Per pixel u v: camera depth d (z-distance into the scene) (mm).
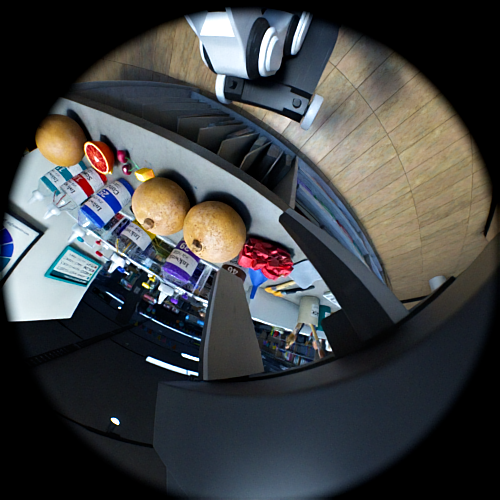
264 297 507
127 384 1069
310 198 386
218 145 467
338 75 236
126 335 2514
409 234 744
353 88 259
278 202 193
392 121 288
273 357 4167
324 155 636
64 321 1064
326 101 369
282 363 3658
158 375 1775
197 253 189
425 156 301
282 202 200
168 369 2201
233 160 545
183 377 2178
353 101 312
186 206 192
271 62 120
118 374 1128
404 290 1382
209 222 160
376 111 295
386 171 517
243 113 546
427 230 609
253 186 175
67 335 909
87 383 596
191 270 258
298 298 504
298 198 406
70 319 1249
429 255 749
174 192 164
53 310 244
